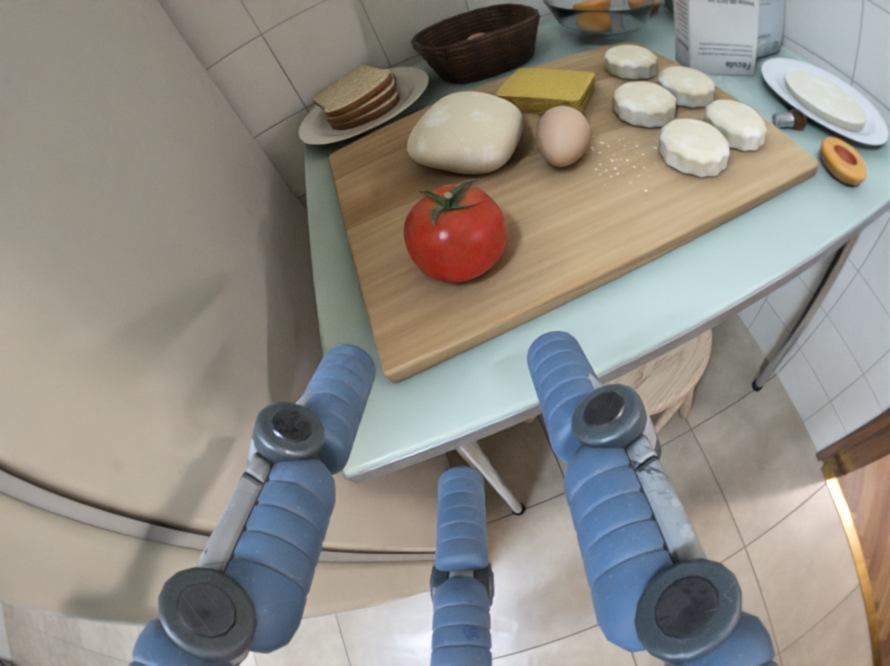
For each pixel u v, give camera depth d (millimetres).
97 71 206
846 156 217
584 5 418
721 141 241
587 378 88
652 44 410
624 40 431
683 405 766
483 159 298
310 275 584
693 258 247
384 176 369
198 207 339
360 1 454
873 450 471
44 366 132
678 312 232
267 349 379
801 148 240
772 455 711
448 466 922
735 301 223
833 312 530
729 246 241
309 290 556
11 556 71
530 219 287
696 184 257
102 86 214
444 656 76
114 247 211
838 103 244
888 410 390
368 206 352
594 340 242
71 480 125
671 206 255
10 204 122
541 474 897
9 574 65
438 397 256
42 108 145
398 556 469
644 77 339
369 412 266
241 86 502
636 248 247
